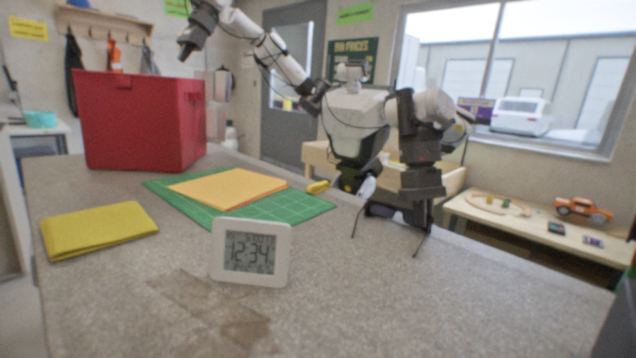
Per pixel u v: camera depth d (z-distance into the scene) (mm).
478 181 2091
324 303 381
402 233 593
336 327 344
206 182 778
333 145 1213
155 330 321
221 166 966
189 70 3607
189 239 509
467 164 2125
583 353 335
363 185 1255
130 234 492
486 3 1929
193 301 367
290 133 3461
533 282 463
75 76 760
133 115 796
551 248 1745
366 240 554
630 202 1571
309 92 1240
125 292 373
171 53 3411
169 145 829
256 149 4042
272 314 356
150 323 329
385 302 392
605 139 1655
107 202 630
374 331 343
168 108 799
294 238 540
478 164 2073
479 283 449
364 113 1056
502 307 400
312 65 3043
